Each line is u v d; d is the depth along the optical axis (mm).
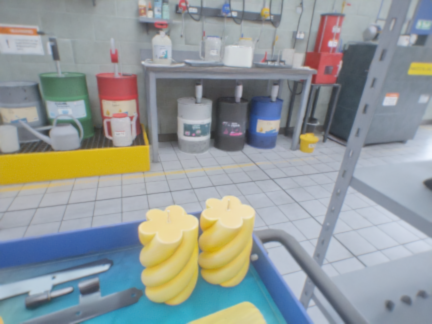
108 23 2431
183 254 272
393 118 3187
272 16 2845
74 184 2120
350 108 3264
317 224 1791
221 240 292
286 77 2618
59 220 1697
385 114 3108
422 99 3199
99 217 1746
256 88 3198
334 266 1450
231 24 2778
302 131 3191
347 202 2070
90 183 2147
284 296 288
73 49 2435
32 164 2053
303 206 1987
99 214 1775
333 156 2958
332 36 2818
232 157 2790
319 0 2962
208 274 325
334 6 3029
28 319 277
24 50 2320
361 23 3257
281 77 2601
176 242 261
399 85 2980
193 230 279
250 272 350
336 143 3379
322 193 2182
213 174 2404
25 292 303
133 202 1926
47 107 2225
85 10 2335
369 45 2938
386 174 556
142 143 2386
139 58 2643
